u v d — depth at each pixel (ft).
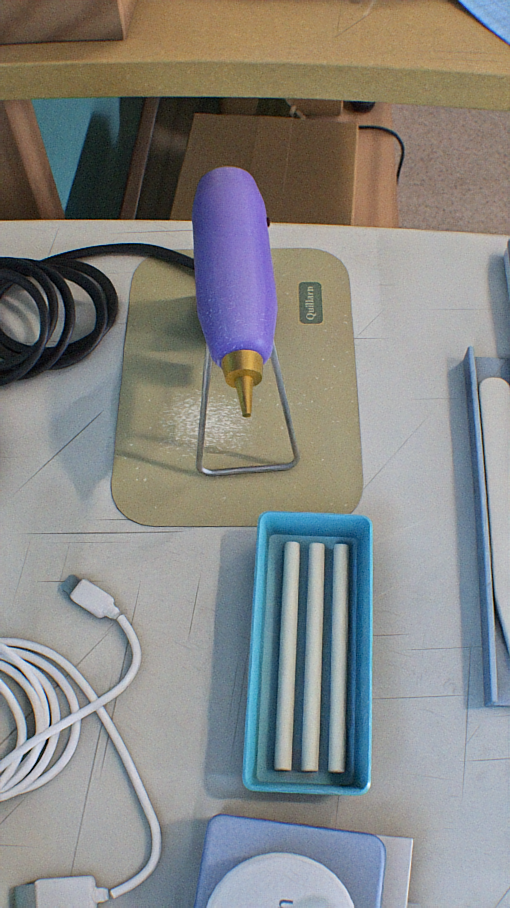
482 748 1.074
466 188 4.846
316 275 1.444
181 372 1.353
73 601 1.178
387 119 4.113
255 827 0.937
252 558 1.206
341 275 1.444
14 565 1.204
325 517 1.160
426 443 1.290
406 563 1.199
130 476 1.267
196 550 1.213
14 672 1.112
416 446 1.288
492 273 1.449
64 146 3.246
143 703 1.110
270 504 1.243
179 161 3.976
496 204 4.784
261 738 1.070
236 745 1.083
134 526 1.232
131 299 1.425
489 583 1.139
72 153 3.373
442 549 1.208
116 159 4.213
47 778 1.052
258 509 1.239
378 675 1.124
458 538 1.216
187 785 1.059
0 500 1.254
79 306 1.424
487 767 1.062
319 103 4.049
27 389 1.346
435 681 1.118
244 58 1.445
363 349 1.374
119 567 1.202
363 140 4.035
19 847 1.019
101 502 1.250
